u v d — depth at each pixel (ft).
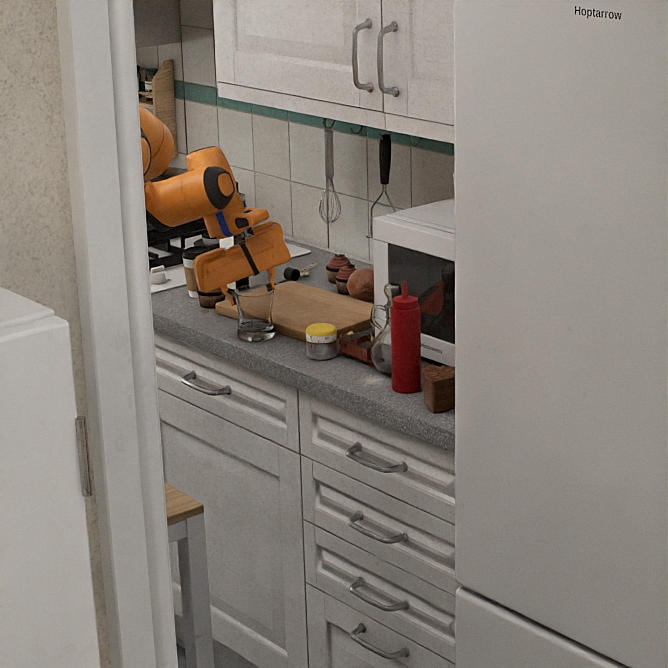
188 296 11.337
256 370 10.129
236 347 10.253
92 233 3.632
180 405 11.067
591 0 6.959
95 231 3.636
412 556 9.350
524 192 7.569
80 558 3.061
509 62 7.448
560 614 8.046
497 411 8.080
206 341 10.524
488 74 7.577
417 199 11.453
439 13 9.358
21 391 2.884
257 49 10.897
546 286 7.597
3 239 3.542
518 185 7.590
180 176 9.995
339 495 9.831
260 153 12.849
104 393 3.759
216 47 11.233
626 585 7.620
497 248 7.806
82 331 3.736
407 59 9.674
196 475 11.121
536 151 7.444
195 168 10.001
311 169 12.362
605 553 7.687
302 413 9.906
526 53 7.347
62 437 2.968
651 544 7.426
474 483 8.352
